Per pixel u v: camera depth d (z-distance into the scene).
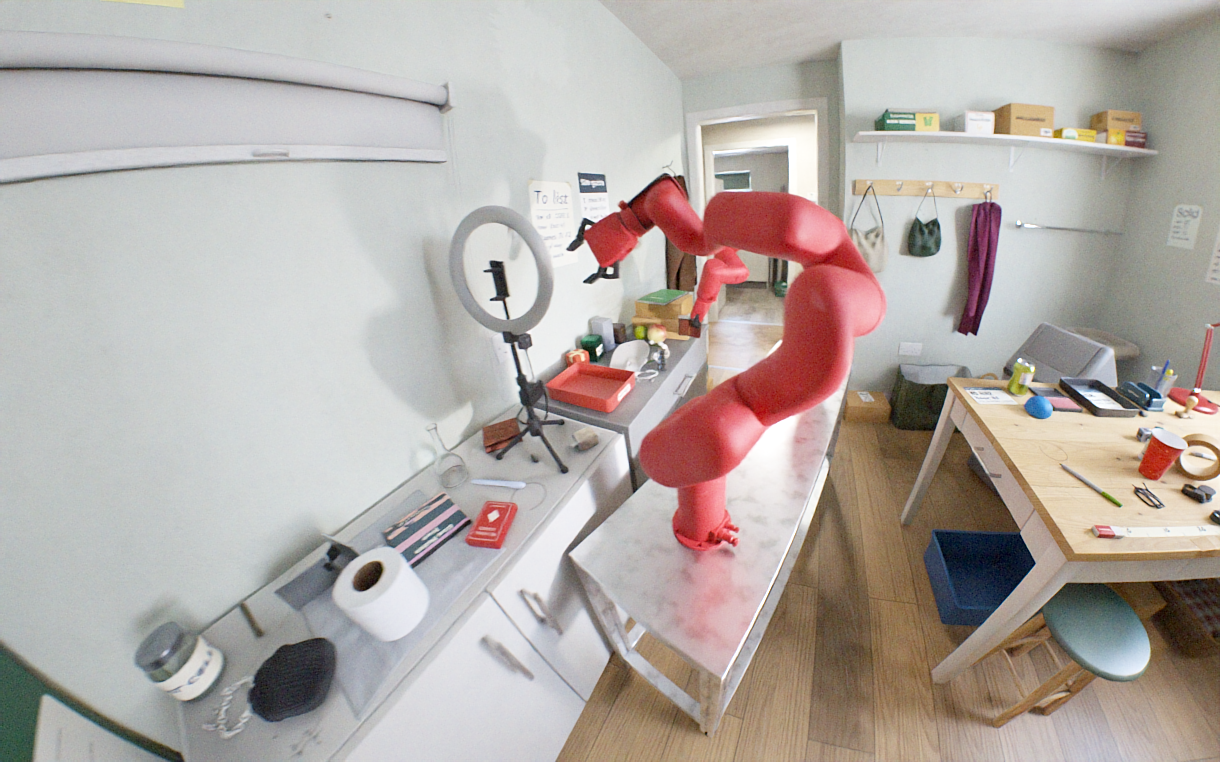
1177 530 0.229
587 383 0.994
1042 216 1.212
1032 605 0.362
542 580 0.471
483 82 0.689
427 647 0.276
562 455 0.677
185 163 0.210
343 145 0.414
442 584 0.366
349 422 0.473
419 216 0.598
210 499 0.244
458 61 0.610
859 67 1.394
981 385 0.827
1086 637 0.294
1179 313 0.688
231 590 0.237
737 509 0.607
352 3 0.367
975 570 0.803
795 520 0.562
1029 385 0.769
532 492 0.569
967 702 0.455
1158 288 0.799
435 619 0.313
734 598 0.428
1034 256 1.287
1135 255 0.927
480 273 0.770
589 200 1.192
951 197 1.413
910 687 0.545
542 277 0.536
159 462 0.191
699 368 1.408
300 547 0.355
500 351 0.838
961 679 0.514
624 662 0.691
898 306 1.712
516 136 0.825
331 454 0.435
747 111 1.912
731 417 0.343
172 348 0.221
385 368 0.547
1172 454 0.301
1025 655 0.495
